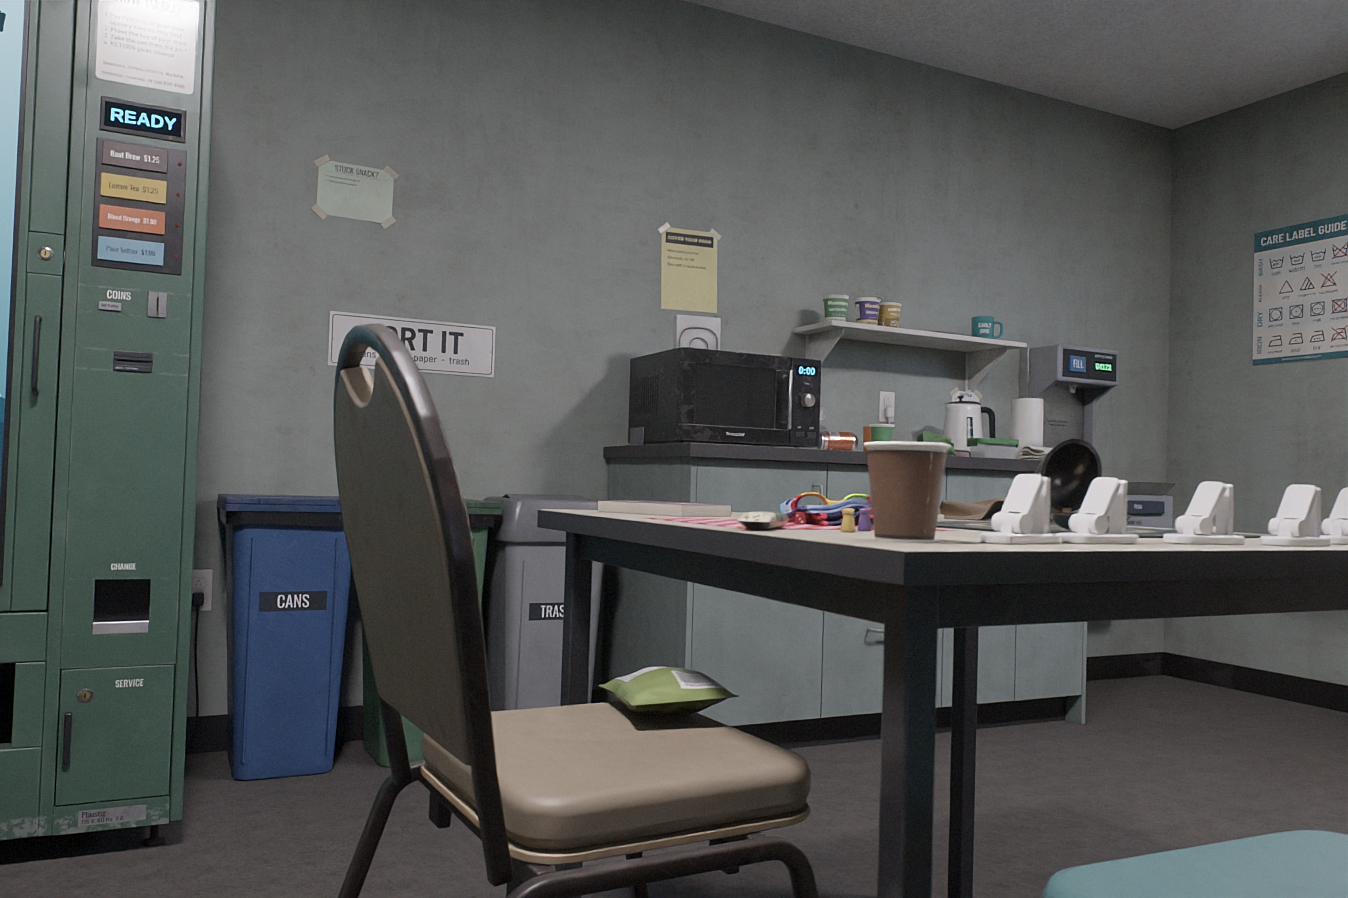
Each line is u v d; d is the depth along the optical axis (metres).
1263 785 2.856
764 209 3.691
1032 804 2.617
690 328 3.267
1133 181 4.540
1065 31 3.705
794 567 0.978
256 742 2.614
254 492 2.926
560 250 3.344
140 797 2.090
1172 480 4.587
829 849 2.247
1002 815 2.520
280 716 2.637
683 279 3.542
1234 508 4.318
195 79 2.148
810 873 1.048
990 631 3.363
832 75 3.829
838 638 3.096
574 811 0.952
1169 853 0.848
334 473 3.024
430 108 3.161
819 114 3.801
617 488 3.334
